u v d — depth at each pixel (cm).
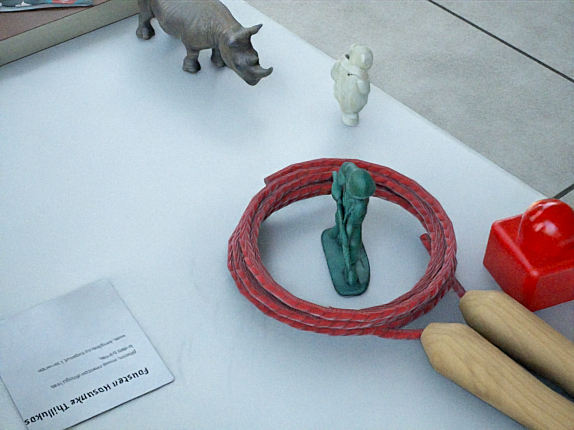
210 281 59.5
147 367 54.6
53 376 53.9
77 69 74.6
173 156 67.7
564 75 206.1
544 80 204.4
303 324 55.8
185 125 70.2
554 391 51.8
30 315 57.1
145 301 58.2
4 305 57.7
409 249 62.0
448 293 59.5
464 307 56.2
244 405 53.2
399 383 54.5
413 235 62.9
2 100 71.6
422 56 209.2
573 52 212.1
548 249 56.9
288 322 56.1
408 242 62.5
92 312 57.3
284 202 62.6
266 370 54.9
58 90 72.7
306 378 54.6
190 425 52.1
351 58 67.2
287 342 56.4
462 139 189.6
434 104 197.3
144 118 70.6
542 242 56.7
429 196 61.3
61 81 73.5
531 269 56.5
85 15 77.1
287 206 64.5
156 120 70.5
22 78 73.6
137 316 57.4
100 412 52.4
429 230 60.3
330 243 61.6
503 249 58.5
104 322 56.8
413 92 200.0
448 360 53.1
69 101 71.8
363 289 59.1
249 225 59.2
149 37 77.6
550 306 58.9
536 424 50.8
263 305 56.8
